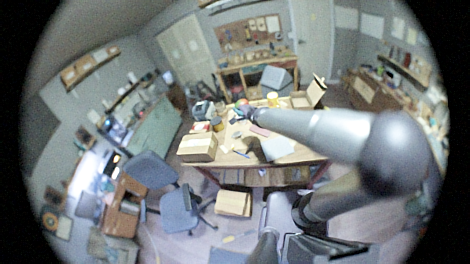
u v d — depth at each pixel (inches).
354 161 3.47
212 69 96.99
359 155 3.23
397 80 21.79
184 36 74.04
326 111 5.77
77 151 29.88
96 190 36.40
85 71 29.88
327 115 5.43
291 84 60.90
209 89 92.83
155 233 46.04
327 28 52.04
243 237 39.20
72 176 23.27
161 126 79.73
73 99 28.52
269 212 16.83
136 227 49.32
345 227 26.62
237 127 34.43
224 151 30.19
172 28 68.63
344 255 4.75
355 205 3.75
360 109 52.01
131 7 27.43
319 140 5.53
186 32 71.47
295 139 8.24
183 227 32.04
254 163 25.69
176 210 37.04
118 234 32.93
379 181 2.09
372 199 2.58
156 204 59.19
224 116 39.23
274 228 14.62
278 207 16.90
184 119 111.40
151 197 63.42
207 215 49.59
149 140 68.08
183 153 28.16
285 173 42.36
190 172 69.34
